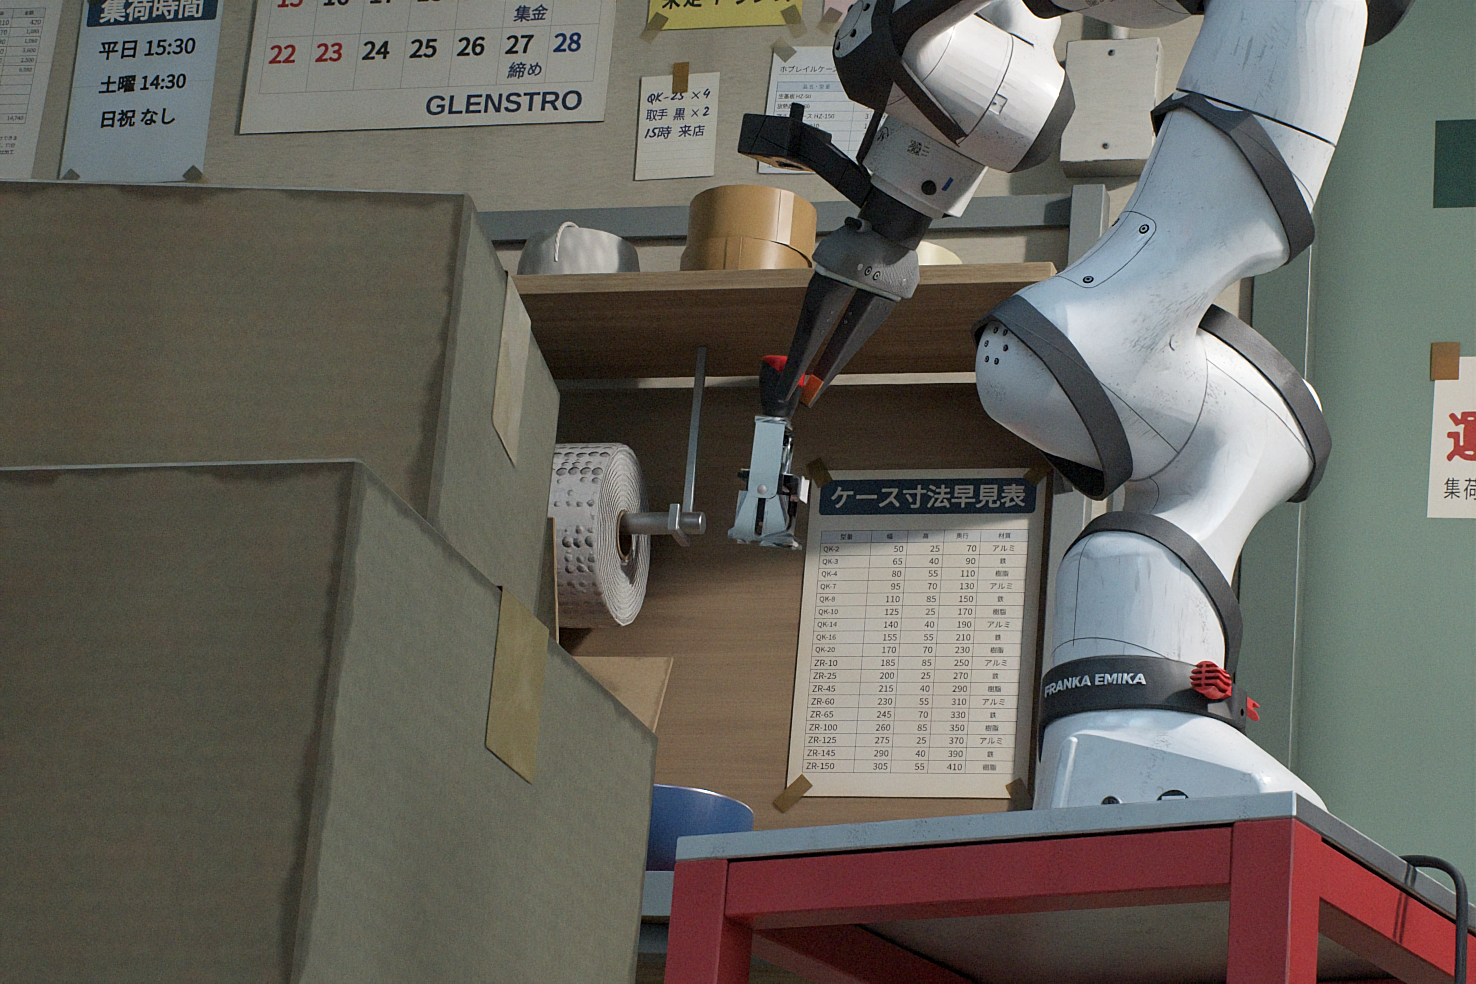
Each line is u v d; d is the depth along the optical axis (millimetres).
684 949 2412
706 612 3501
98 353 1428
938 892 2332
